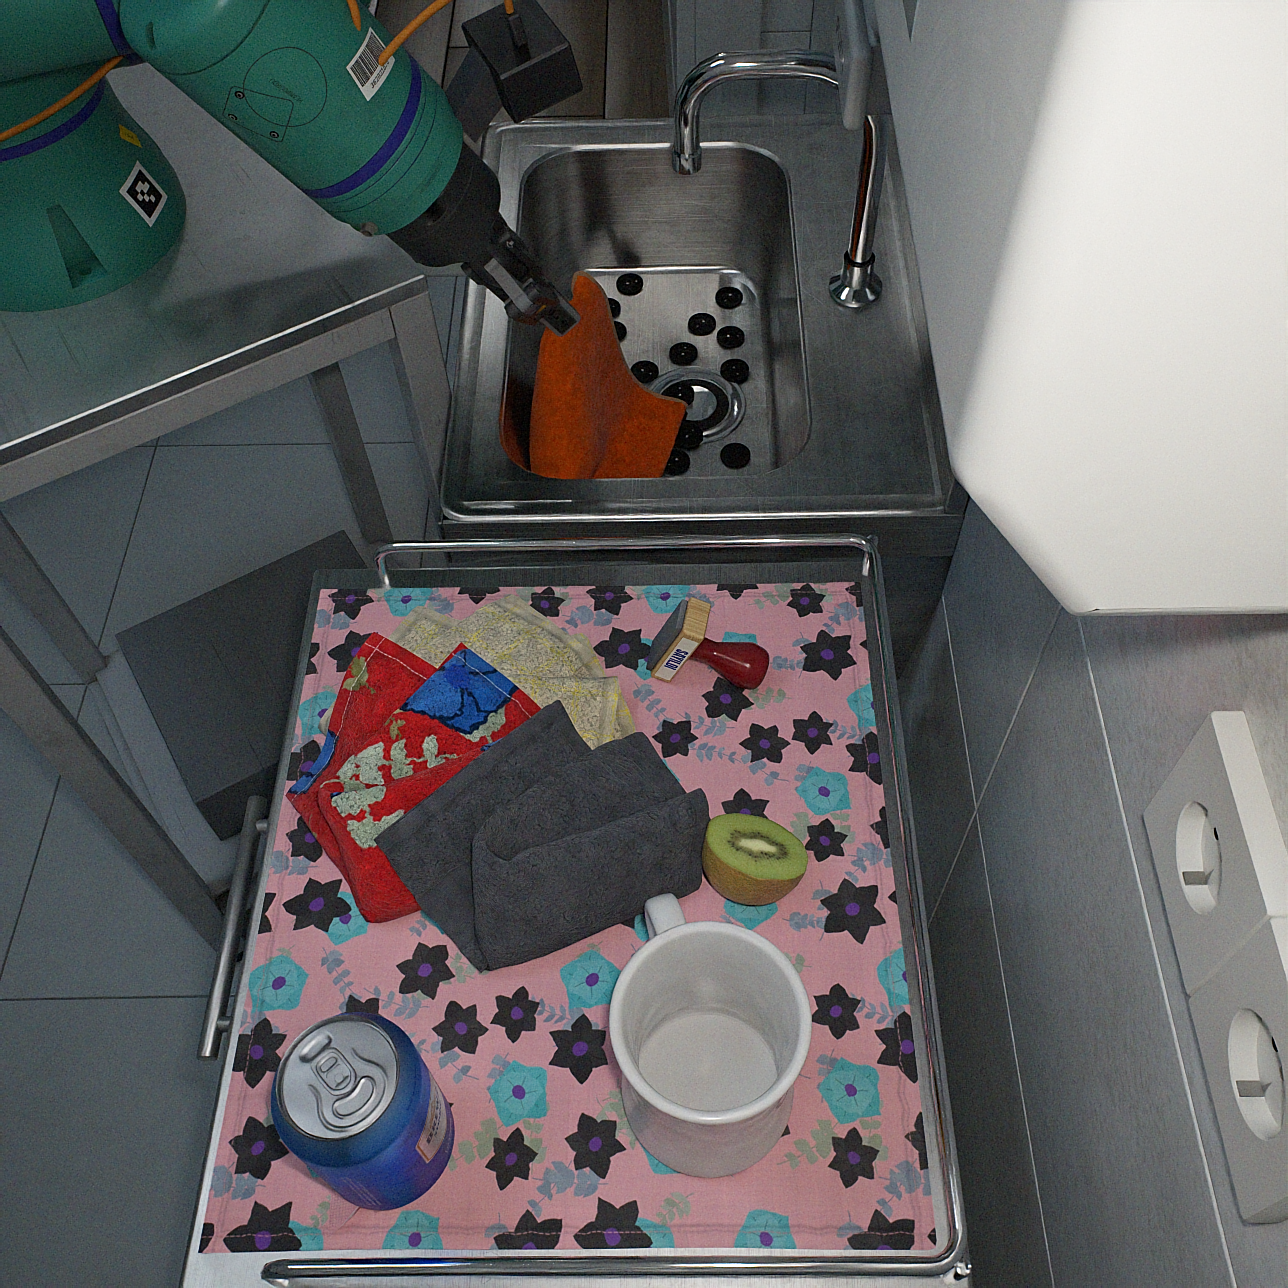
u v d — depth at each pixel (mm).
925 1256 585
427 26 2727
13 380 929
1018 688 739
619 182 1127
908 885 684
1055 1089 680
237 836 1523
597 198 1139
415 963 704
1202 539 312
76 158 920
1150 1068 542
